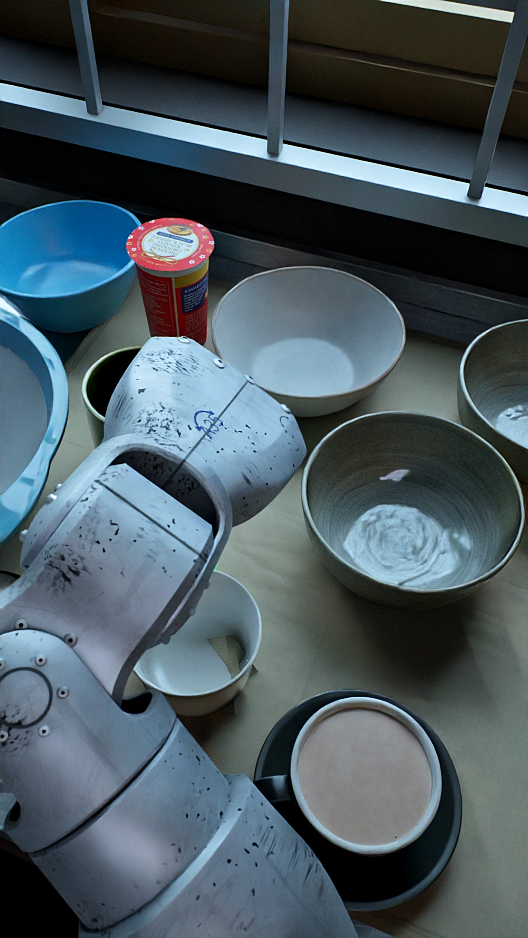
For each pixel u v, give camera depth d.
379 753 0.413
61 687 0.211
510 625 0.520
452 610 0.526
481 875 0.424
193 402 0.296
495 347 0.618
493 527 0.528
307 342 0.678
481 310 0.704
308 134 0.670
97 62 0.748
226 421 0.300
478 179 0.604
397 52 0.668
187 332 0.641
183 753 0.228
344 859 0.420
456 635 0.514
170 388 0.293
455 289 0.698
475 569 0.518
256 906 0.214
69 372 0.662
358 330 0.664
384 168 0.642
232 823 0.221
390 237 0.699
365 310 0.657
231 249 0.756
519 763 0.462
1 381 0.601
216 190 0.729
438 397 0.652
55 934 1.132
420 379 0.664
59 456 0.603
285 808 0.425
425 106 0.682
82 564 0.218
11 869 1.184
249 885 0.216
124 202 0.773
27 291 0.710
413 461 0.569
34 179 0.796
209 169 0.676
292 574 0.541
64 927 1.137
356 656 0.503
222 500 0.262
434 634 0.514
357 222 0.699
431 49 0.656
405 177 0.634
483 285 0.702
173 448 0.258
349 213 0.695
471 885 0.421
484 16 0.625
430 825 0.429
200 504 0.277
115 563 0.220
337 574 0.485
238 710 0.473
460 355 0.685
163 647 0.496
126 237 0.710
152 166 0.735
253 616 0.457
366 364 0.650
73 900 0.215
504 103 0.554
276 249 0.736
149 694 0.253
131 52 0.745
